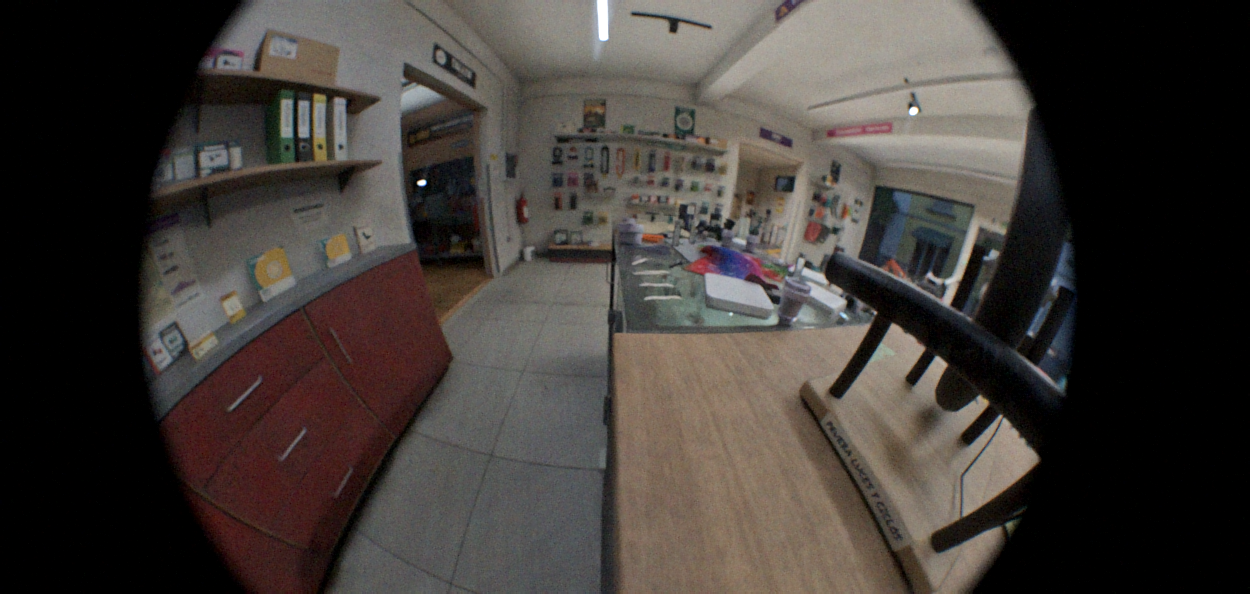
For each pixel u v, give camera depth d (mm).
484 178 2143
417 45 612
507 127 2269
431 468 651
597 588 350
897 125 860
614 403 165
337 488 264
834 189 2799
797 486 82
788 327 276
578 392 1211
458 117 2453
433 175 2862
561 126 2493
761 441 120
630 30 1272
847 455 80
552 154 2861
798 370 181
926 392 80
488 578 322
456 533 438
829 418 108
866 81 710
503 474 723
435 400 1003
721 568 52
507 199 2730
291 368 245
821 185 2806
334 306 439
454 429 871
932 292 679
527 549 456
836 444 93
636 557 64
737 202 7570
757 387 169
